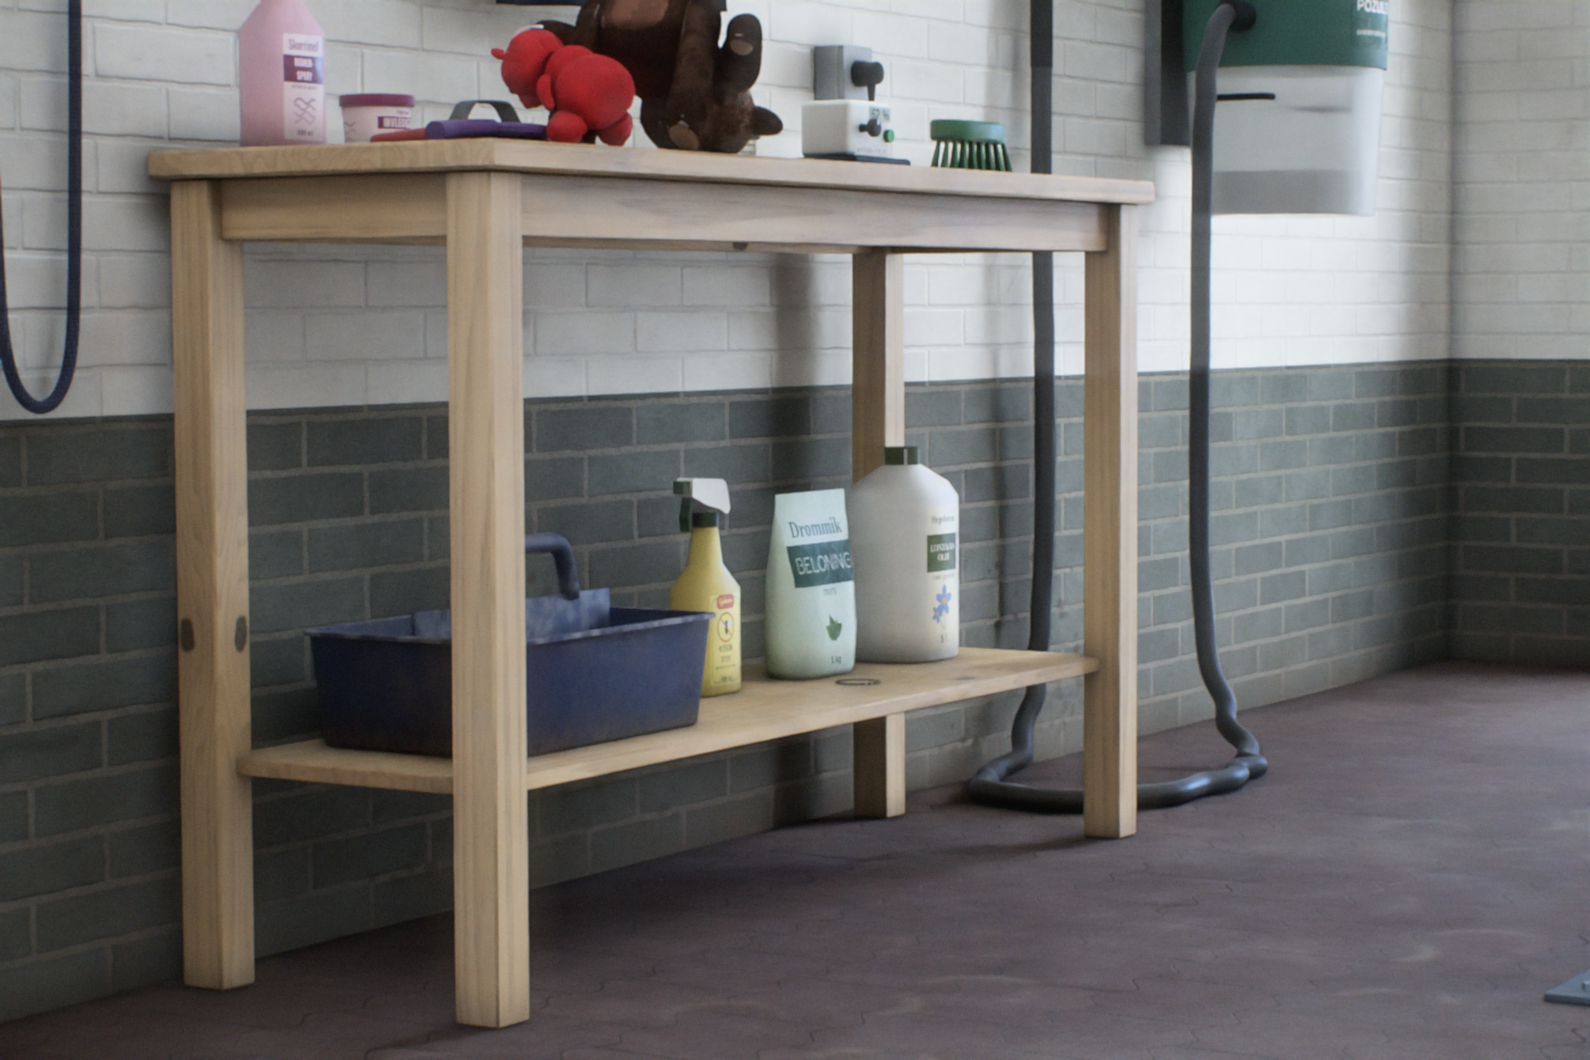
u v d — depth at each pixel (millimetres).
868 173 3934
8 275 3423
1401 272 6627
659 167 3566
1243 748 5270
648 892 4198
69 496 3508
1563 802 4920
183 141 3638
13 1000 3463
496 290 3358
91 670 3544
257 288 3748
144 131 3586
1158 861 4415
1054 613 5413
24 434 3450
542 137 3612
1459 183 6836
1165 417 5739
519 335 3393
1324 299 6305
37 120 3451
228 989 3609
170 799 3654
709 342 4529
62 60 3478
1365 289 6473
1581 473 6737
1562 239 6728
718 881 4276
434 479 4030
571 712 3647
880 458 4758
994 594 5238
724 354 4562
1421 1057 3261
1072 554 5460
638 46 3686
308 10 3627
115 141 3549
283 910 3820
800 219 3876
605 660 3690
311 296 3827
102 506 3550
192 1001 3550
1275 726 5820
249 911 3630
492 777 3385
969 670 4436
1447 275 6839
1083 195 4404
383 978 3667
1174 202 5741
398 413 3968
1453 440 6876
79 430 3517
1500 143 6785
